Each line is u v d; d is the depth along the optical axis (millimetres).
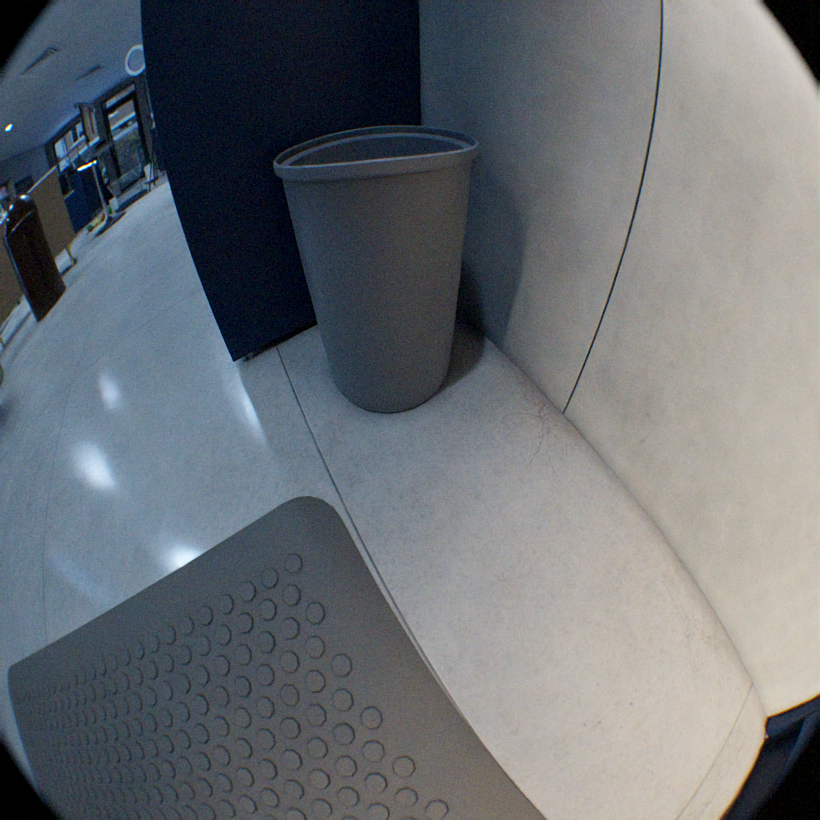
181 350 517
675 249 185
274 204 364
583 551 293
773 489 135
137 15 1064
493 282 427
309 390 440
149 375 483
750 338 141
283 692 217
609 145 195
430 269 282
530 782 161
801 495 100
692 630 209
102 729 127
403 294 289
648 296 230
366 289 281
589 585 271
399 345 332
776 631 106
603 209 235
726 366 172
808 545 84
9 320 1382
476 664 240
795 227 65
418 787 167
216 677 216
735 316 150
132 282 775
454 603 276
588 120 199
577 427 382
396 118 373
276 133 305
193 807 115
